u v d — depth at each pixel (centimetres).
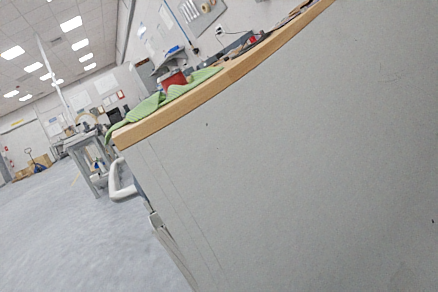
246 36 197.8
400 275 35.1
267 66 46.1
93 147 350.6
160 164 37.9
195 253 32.4
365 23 54.8
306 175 38.8
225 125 41.2
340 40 51.4
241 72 44.9
